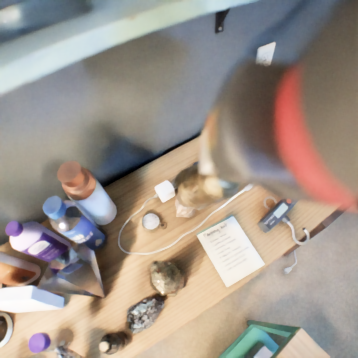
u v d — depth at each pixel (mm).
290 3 531
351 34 51
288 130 94
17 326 475
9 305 420
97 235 518
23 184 505
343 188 71
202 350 1037
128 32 196
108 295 508
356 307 1075
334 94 58
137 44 418
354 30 50
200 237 565
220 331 1077
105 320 480
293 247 1109
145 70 473
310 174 92
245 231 571
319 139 70
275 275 1199
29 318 484
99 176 641
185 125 687
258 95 105
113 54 407
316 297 1121
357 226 1299
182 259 545
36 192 546
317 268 1197
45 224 607
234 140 105
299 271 1198
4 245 580
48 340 381
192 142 723
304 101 73
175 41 456
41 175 518
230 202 614
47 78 371
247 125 104
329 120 63
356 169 60
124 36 197
